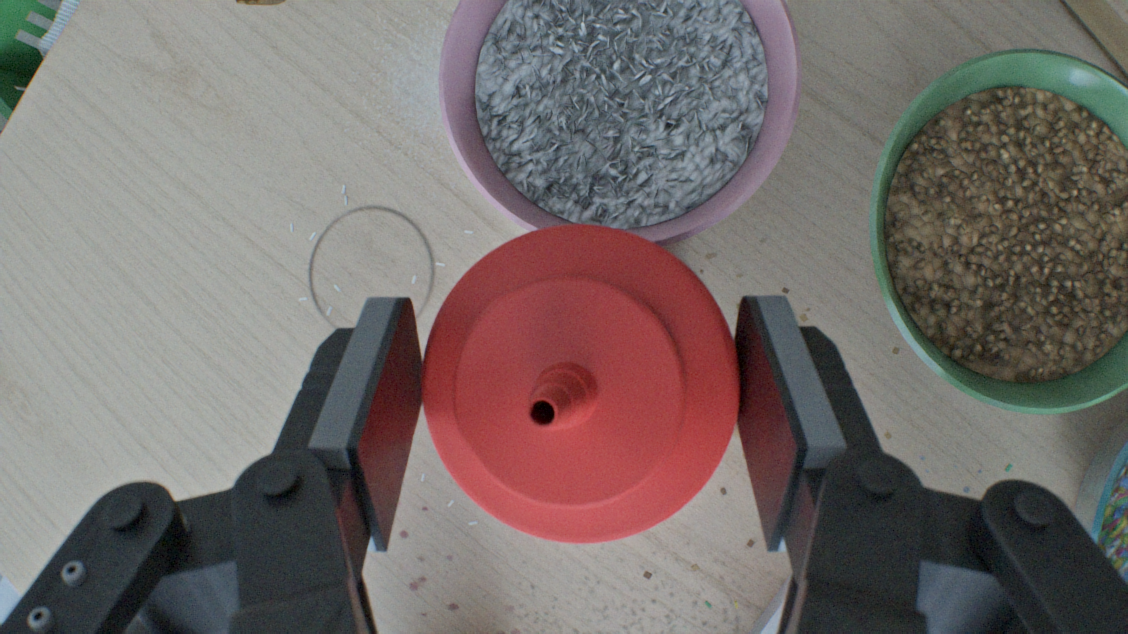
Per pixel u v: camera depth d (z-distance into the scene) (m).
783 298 0.116
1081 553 0.072
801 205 0.269
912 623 0.062
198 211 0.303
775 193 0.270
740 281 0.272
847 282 0.266
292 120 0.297
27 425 0.316
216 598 0.082
